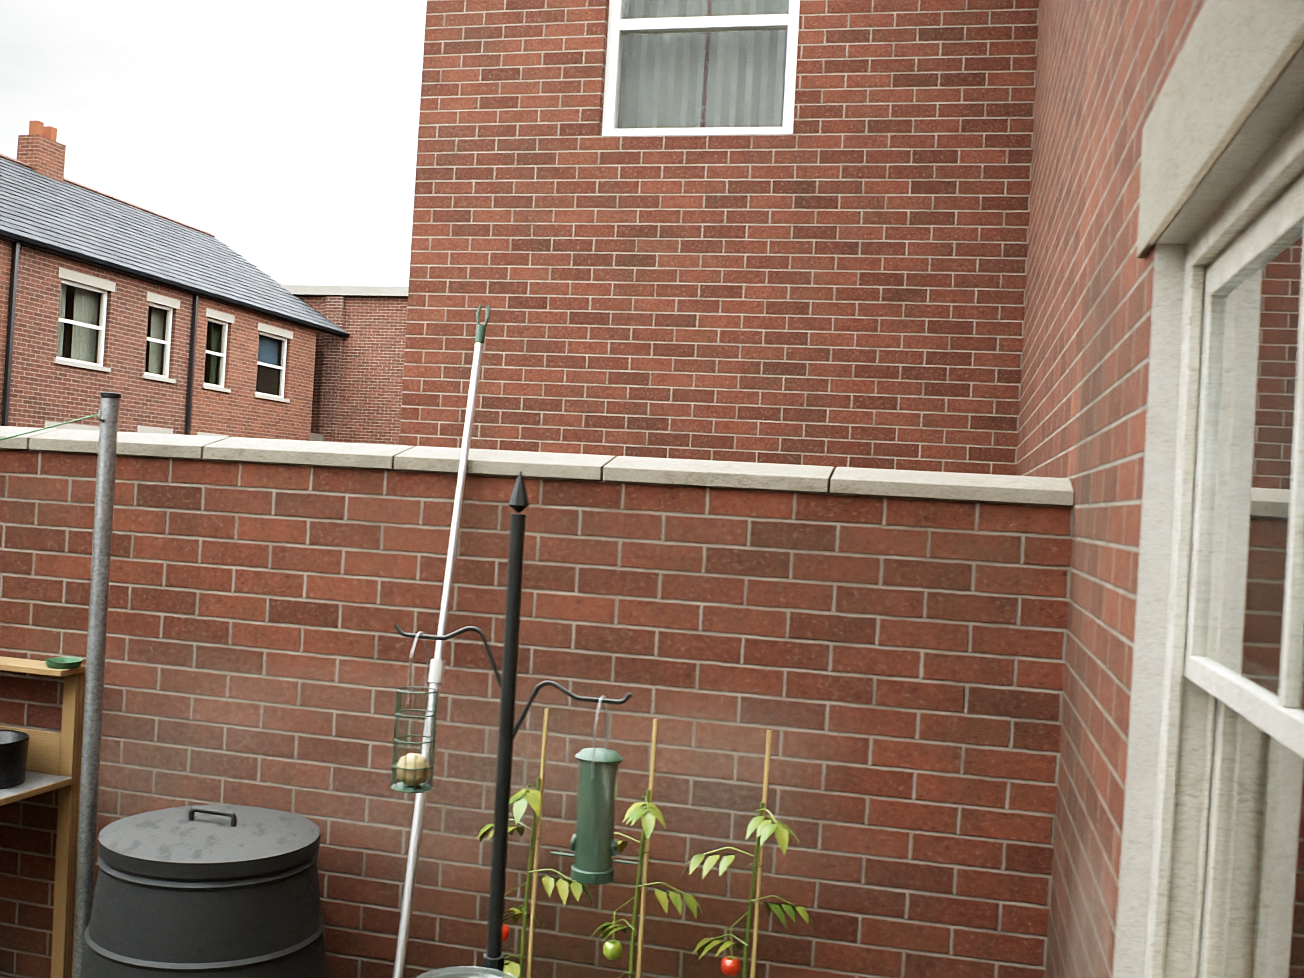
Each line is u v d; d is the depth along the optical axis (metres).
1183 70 1.682
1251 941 1.618
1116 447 2.293
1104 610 2.334
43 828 3.683
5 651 3.723
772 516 3.201
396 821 3.423
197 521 3.579
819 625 3.168
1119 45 2.550
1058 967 2.734
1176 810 1.881
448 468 3.389
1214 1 1.480
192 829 3.039
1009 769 3.056
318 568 3.489
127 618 3.627
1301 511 1.332
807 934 3.161
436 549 3.409
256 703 3.526
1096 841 2.243
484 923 3.359
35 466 3.709
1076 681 2.745
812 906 3.160
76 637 3.666
